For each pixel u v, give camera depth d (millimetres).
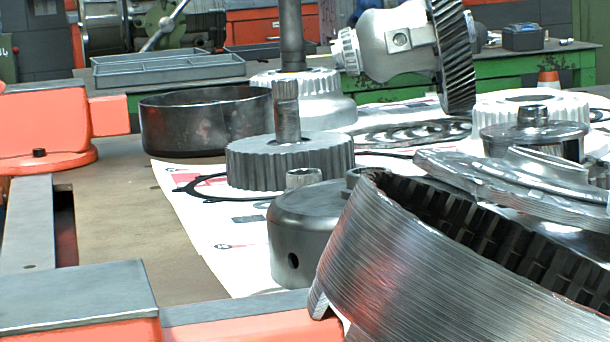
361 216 500
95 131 1421
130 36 3626
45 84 1425
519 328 450
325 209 834
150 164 1386
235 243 969
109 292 507
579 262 601
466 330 455
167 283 874
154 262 937
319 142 1211
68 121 1397
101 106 1418
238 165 1193
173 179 1276
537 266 608
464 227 611
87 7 3547
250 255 935
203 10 3658
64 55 5501
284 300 549
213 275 886
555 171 878
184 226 1047
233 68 2750
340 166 1194
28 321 474
